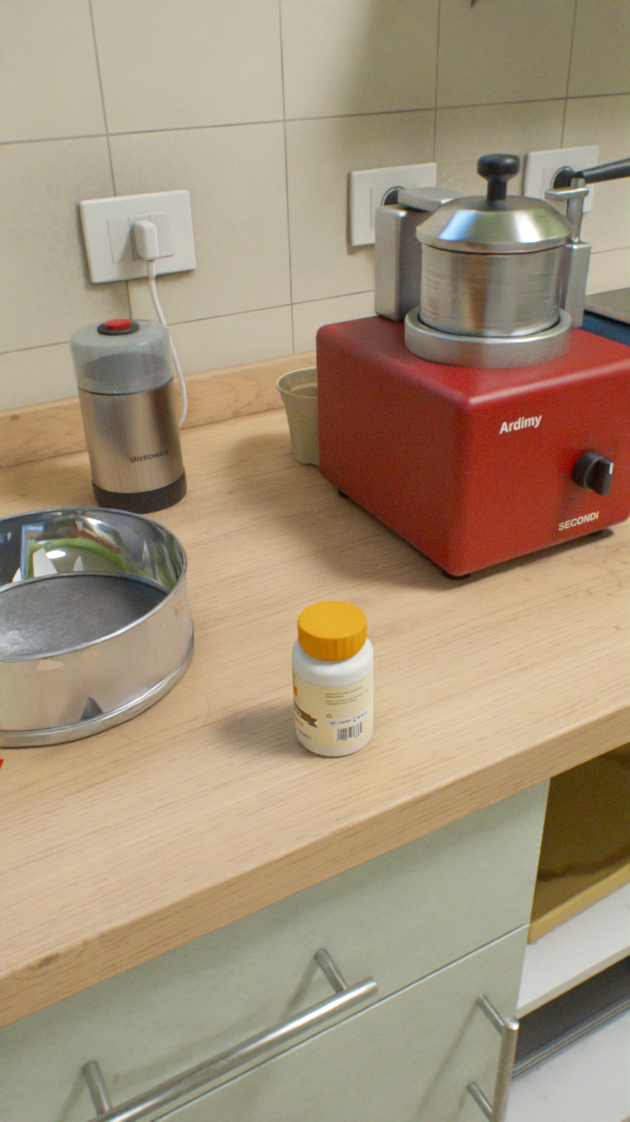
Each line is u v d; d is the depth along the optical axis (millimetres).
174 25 898
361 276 1121
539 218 691
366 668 561
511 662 668
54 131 889
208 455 1009
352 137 1036
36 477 972
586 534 798
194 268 1008
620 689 638
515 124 1129
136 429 847
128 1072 575
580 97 1156
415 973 688
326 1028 668
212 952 561
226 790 565
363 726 582
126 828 540
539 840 688
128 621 710
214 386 1070
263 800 556
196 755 593
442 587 759
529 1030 1192
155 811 551
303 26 956
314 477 951
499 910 706
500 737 599
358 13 978
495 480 711
